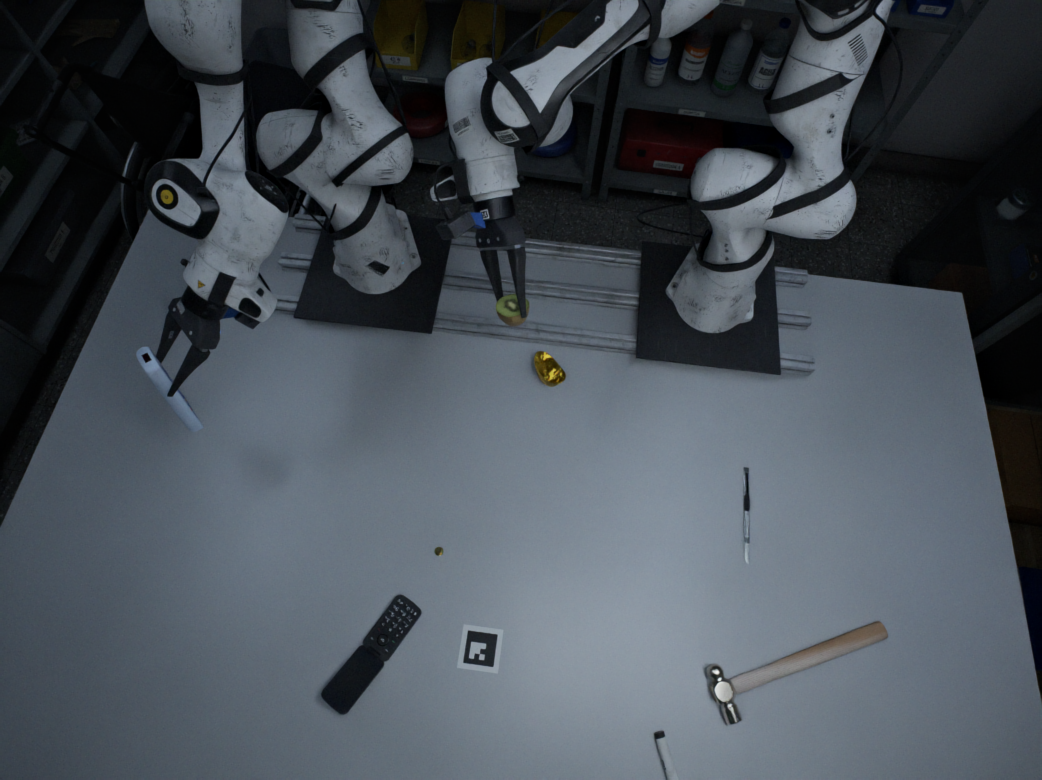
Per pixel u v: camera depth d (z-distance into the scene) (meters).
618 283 1.305
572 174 2.437
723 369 1.223
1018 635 1.020
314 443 1.149
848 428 1.174
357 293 1.244
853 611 1.035
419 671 0.990
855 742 0.953
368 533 1.081
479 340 1.244
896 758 0.944
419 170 2.592
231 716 0.958
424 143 2.497
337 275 1.262
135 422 1.162
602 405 1.188
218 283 0.817
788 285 1.301
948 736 0.956
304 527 1.084
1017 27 1.995
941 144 2.472
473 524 1.090
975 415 1.188
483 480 1.123
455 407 1.182
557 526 1.090
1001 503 1.115
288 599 1.033
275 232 0.819
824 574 1.060
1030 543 1.751
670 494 1.116
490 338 1.246
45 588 1.034
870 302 1.293
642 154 2.347
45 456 1.131
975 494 1.122
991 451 1.157
